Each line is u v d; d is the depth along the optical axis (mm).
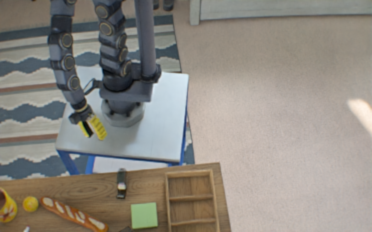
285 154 2204
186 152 2193
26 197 1258
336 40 2671
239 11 2644
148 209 1242
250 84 2449
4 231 1193
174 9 2775
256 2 2597
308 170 2155
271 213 2024
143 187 1292
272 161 2181
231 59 2548
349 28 2739
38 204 1248
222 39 2636
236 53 2576
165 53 2554
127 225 1224
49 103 2338
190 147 2210
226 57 2556
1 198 1232
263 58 2561
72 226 1215
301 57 2576
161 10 2767
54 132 2237
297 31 2699
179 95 1577
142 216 1231
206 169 1331
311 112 2354
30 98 2354
